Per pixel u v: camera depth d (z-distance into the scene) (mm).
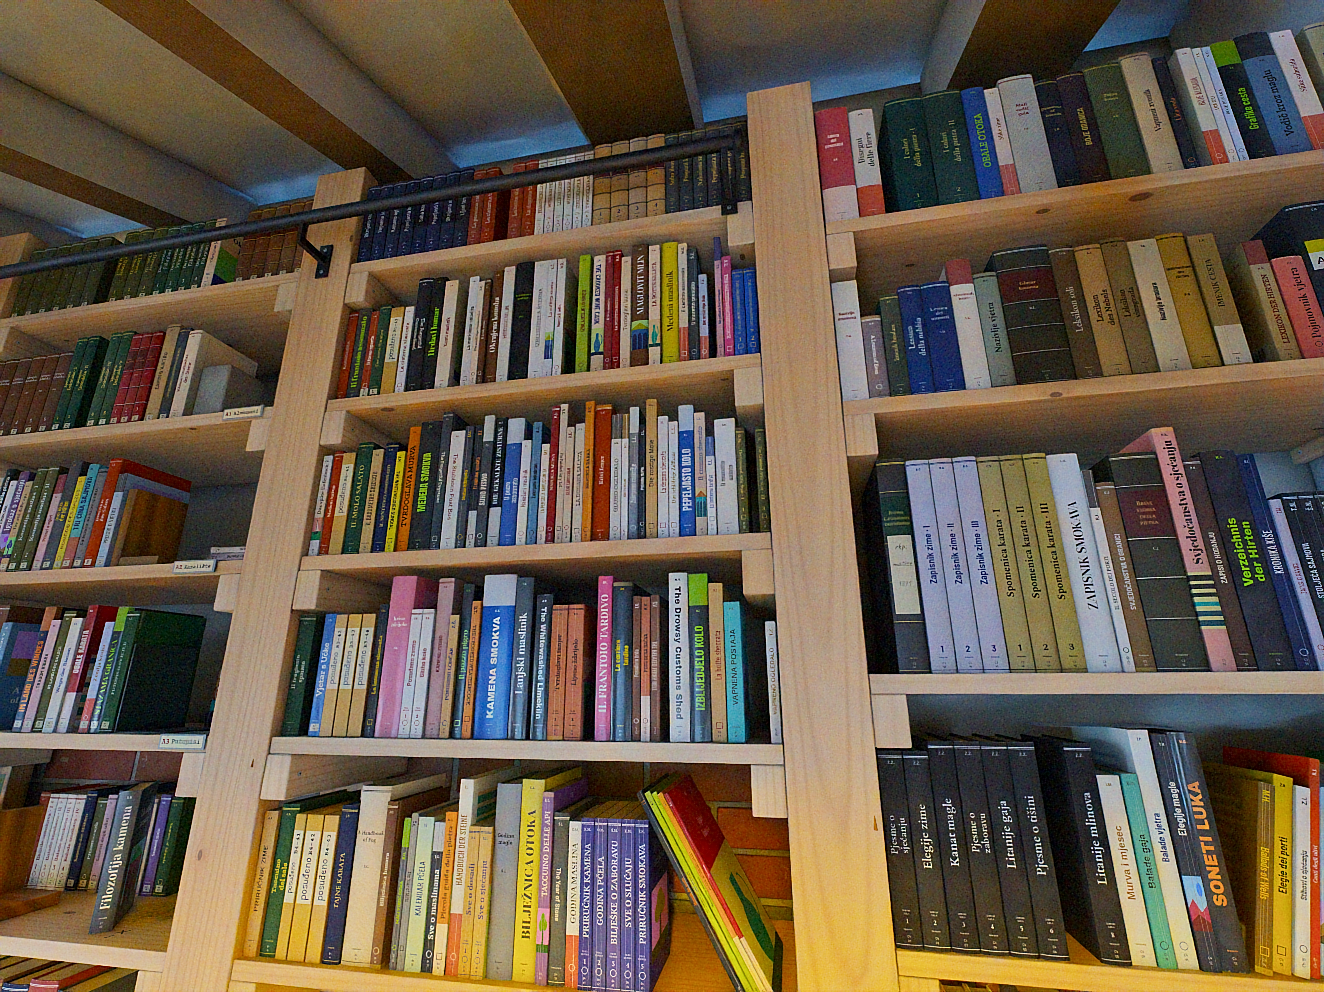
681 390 1041
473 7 1134
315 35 1148
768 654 850
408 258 1185
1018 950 698
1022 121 997
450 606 975
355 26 1158
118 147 1418
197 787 960
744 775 1097
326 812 934
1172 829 701
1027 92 1011
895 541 857
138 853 1075
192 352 1255
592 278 1114
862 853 747
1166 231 1001
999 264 938
